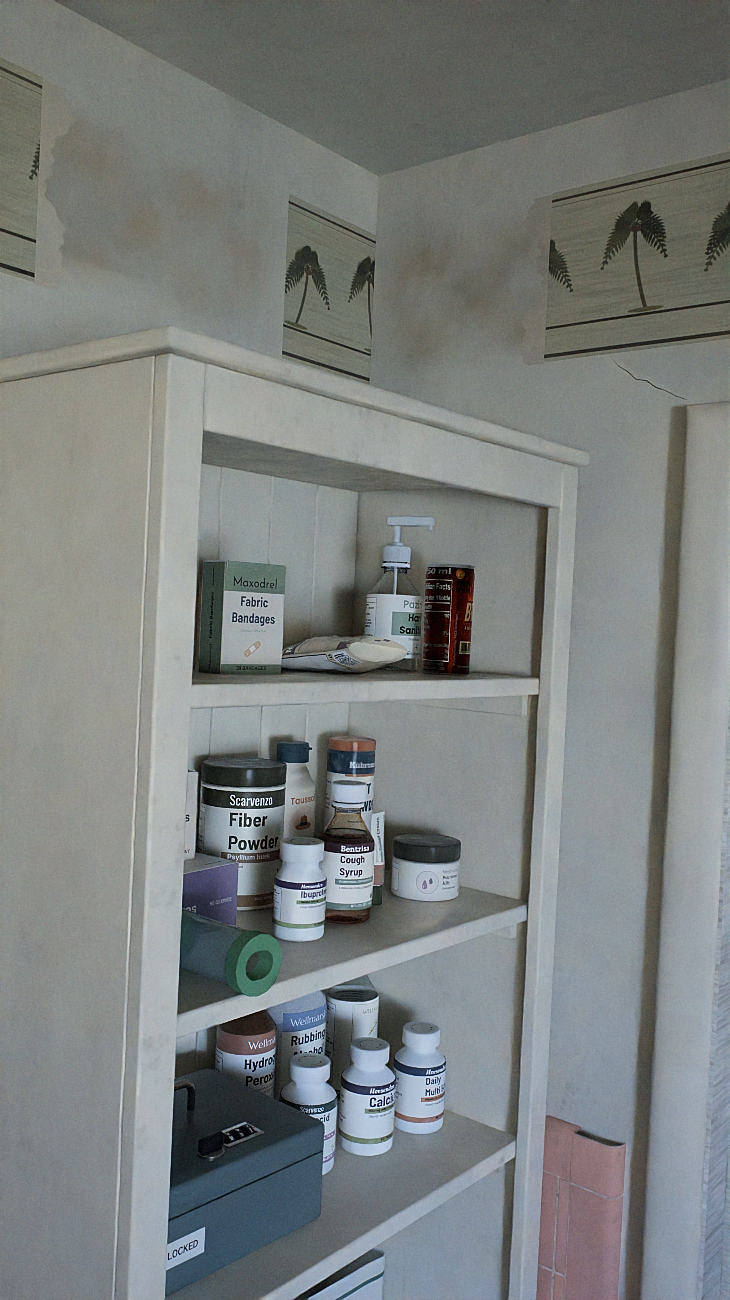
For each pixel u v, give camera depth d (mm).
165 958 817
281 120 1335
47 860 877
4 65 1055
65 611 867
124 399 825
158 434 800
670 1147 1183
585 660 1281
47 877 877
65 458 871
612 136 1270
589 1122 1269
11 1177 902
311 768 1391
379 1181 1154
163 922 814
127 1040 812
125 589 821
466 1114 1317
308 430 909
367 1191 1132
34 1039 885
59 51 1101
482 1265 1300
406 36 1130
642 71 1178
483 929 1184
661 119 1232
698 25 1084
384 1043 1234
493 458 1121
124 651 821
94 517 846
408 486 1355
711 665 1169
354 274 1459
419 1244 1358
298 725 1368
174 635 809
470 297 1391
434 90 1242
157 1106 818
